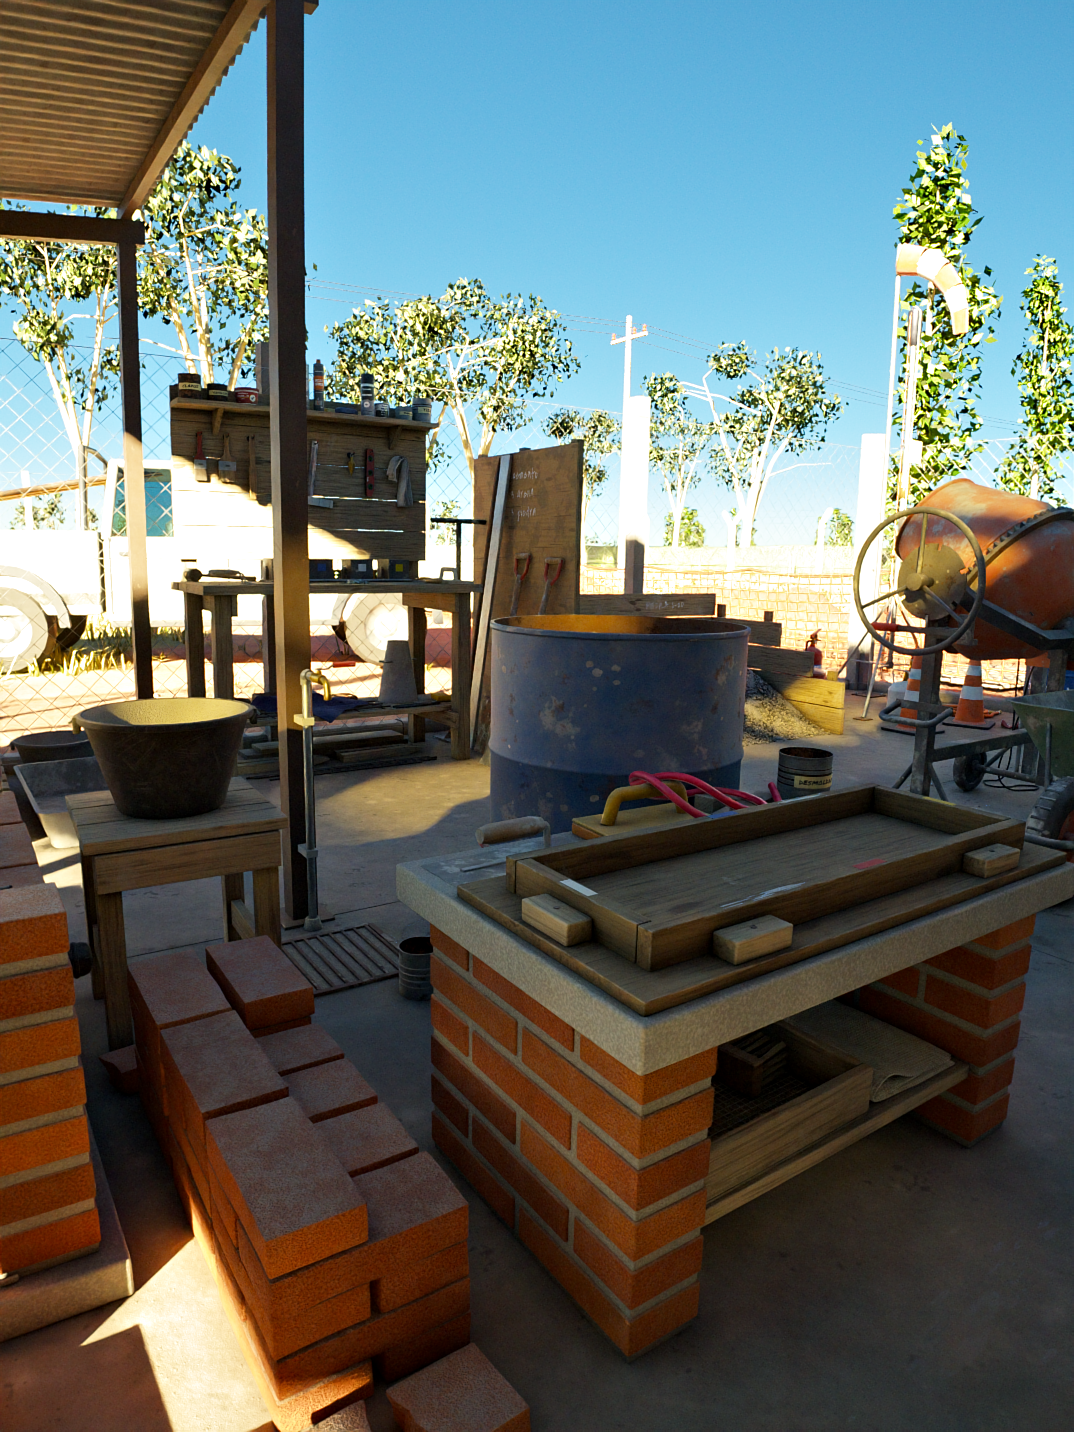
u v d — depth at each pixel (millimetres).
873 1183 1414
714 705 1800
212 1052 1271
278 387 2161
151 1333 1101
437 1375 1003
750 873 1349
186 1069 1226
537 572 4400
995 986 1445
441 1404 966
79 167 3301
